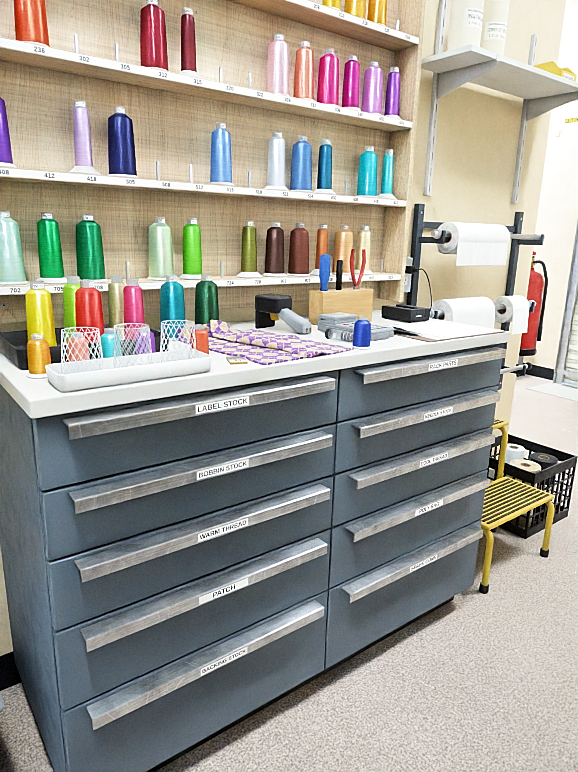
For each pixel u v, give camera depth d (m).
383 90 1.726
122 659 1.037
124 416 0.897
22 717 1.352
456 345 1.421
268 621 1.248
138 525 0.995
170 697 1.127
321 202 1.669
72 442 0.890
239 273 1.511
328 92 1.517
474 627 1.707
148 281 1.318
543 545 2.090
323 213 1.691
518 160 2.224
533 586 1.917
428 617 1.746
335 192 1.701
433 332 1.489
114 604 1.001
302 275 1.591
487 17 1.774
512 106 2.146
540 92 2.051
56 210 1.243
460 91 1.956
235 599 1.174
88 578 0.922
